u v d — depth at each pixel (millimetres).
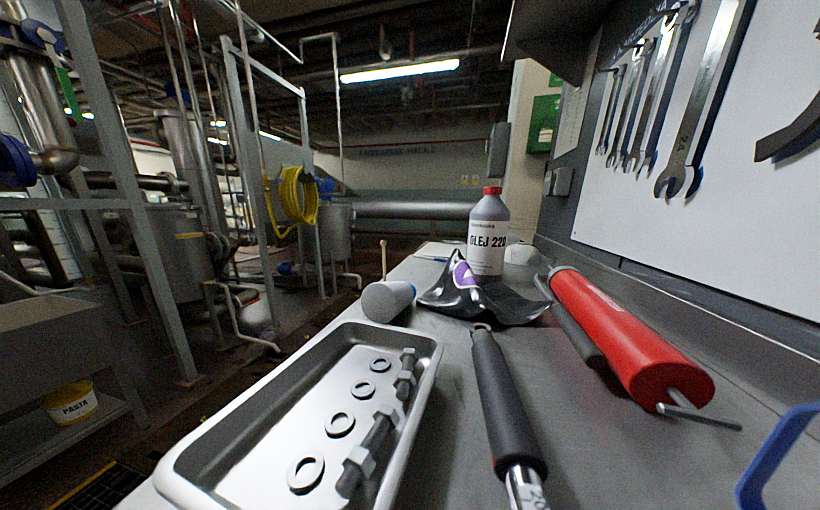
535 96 1459
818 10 206
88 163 2747
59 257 1210
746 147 251
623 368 211
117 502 978
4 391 743
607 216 490
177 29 1808
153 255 1165
